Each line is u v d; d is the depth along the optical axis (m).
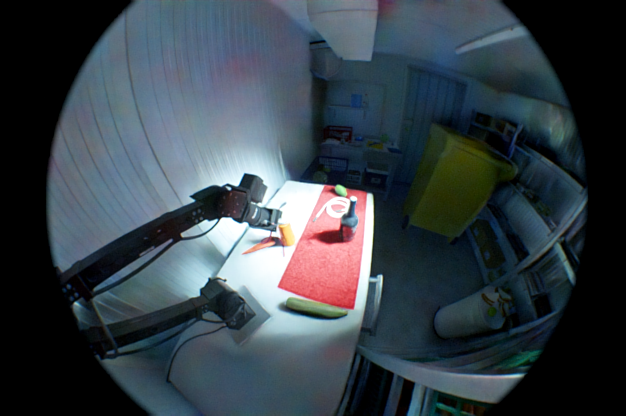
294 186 0.958
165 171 0.307
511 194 0.777
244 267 0.515
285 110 0.957
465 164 0.838
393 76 1.378
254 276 0.488
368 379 0.278
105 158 0.103
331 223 0.691
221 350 0.250
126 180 0.179
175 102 0.266
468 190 0.927
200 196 0.210
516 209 0.697
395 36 0.711
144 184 0.241
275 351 0.281
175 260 0.360
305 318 0.373
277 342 0.306
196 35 0.189
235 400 0.120
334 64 1.509
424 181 1.282
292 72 0.876
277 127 0.919
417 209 1.362
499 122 0.691
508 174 0.522
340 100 1.858
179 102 0.279
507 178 0.537
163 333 0.218
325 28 0.435
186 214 0.177
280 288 0.452
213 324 0.316
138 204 0.225
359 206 0.777
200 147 0.427
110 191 0.131
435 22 0.303
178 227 0.178
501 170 0.611
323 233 0.646
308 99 1.294
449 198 1.096
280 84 0.795
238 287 0.446
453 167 0.925
